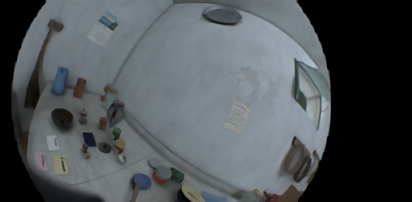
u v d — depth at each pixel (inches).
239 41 19.21
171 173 14.06
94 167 8.21
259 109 15.51
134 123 27.47
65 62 14.45
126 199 6.57
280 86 12.79
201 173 17.61
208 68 22.20
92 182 5.79
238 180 13.78
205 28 24.23
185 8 29.93
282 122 11.47
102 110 24.80
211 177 16.57
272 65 14.22
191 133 21.38
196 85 22.81
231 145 17.10
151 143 24.09
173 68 26.18
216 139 18.84
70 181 3.21
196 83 22.89
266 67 15.25
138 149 19.44
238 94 18.35
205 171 18.07
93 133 14.32
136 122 27.54
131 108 30.05
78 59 18.57
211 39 22.90
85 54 20.07
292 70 9.87
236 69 19.16
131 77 32.72
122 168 11.81
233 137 17.30
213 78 21.35
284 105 11.71
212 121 19.96
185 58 25.23
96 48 22.56
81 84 19.25
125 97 32.21
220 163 17.15
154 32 33.24
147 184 10.76
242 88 18.07
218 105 19.99
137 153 17.90
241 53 18.82
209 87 21.45
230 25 20.68
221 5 22.76
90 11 11.48
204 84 22.05
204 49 23.36
